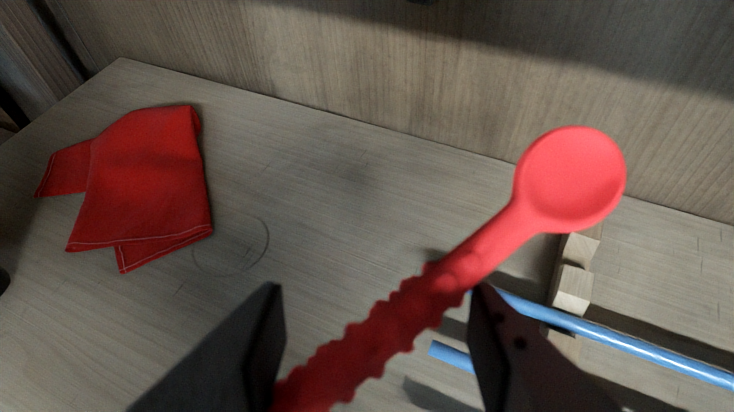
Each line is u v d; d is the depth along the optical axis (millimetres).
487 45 352
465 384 301
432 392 299
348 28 399
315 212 402
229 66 512
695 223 375
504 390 90
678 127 334
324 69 450
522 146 414
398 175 425
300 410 93
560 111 369
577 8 302
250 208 408
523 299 302
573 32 315
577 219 121
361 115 478
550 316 293
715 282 339
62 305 353
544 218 116
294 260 370
